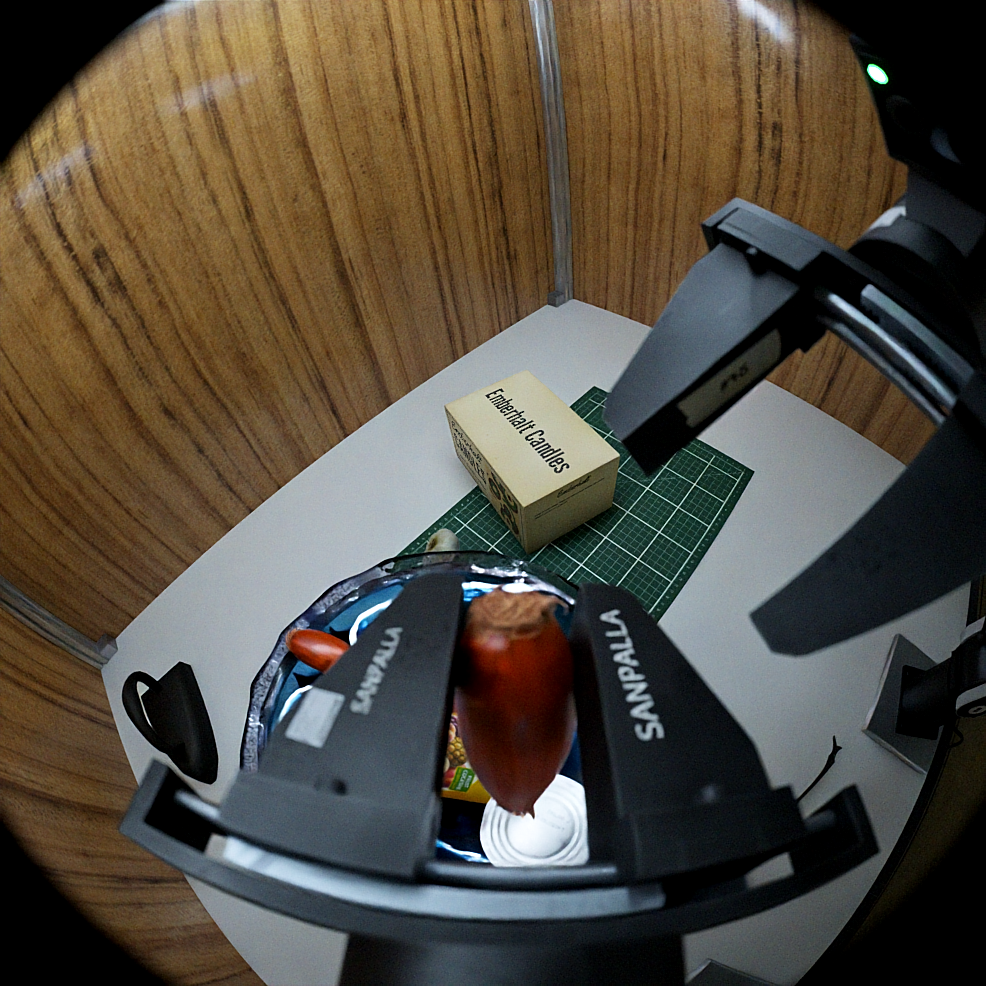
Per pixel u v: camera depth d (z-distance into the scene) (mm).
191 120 261
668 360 109
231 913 257
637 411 110
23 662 284
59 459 343
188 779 369
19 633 306
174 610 527
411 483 622
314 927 261
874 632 379
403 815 54
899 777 255
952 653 245
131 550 480
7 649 263
